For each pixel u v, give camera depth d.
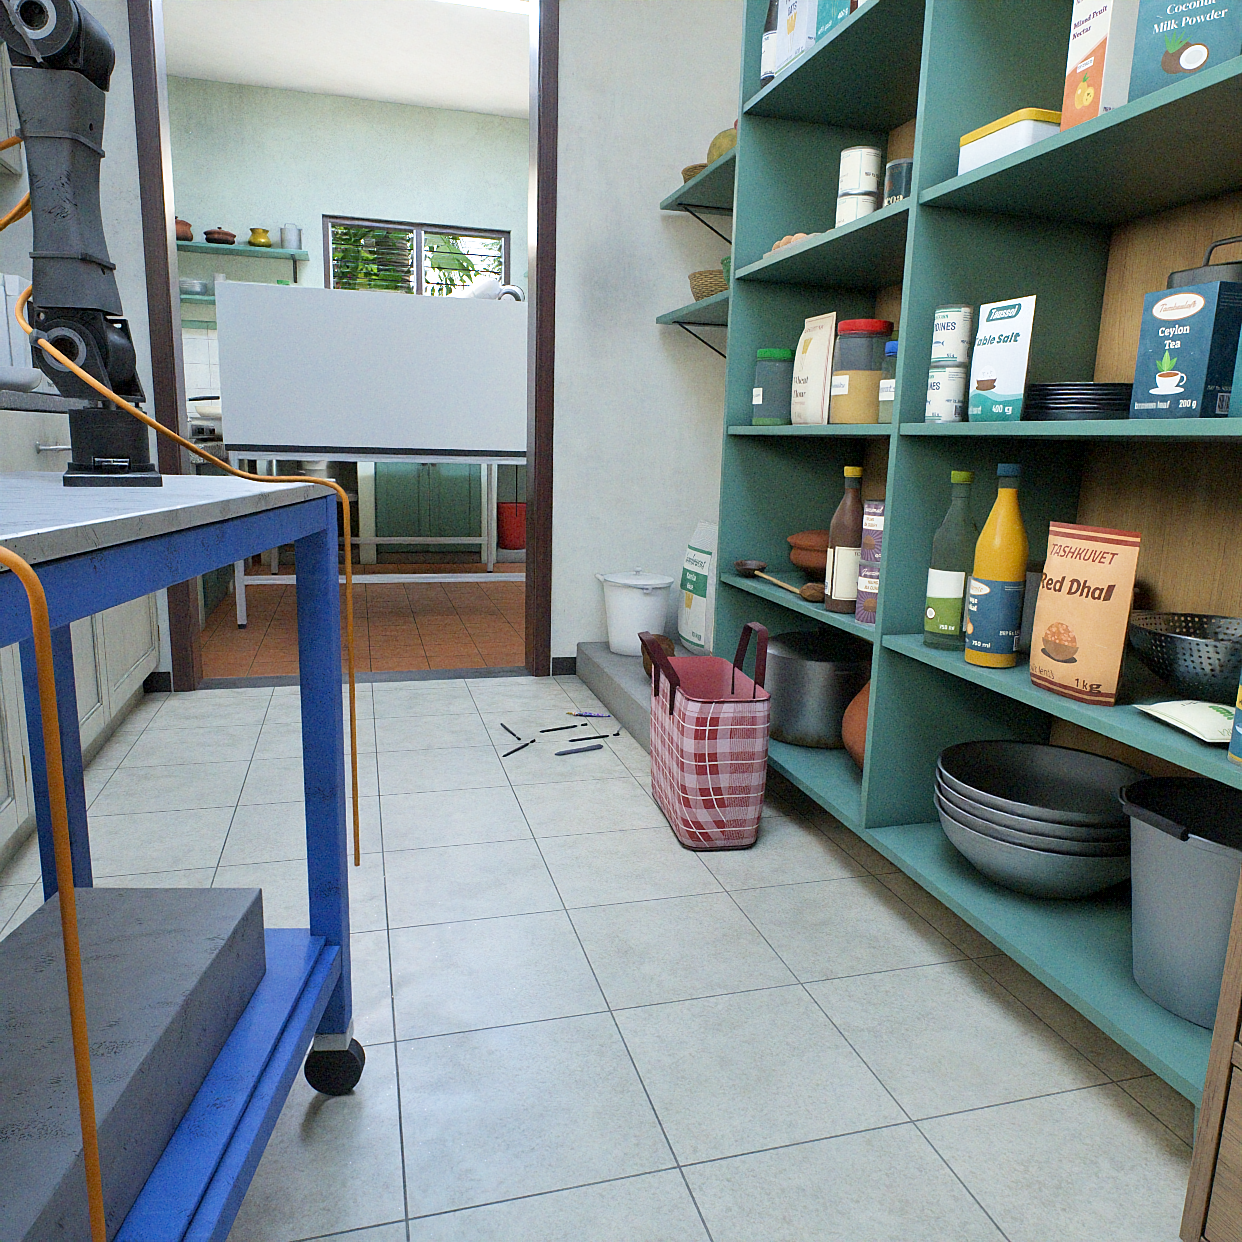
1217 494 1.368
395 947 1.480
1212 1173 0.841
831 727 2.059
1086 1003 1.143
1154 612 1.324
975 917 1.348
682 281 3.064
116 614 2.371
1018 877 1.376
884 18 1.596
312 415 3.713
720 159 2.461
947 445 1.539
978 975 1.447
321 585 1.014
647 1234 0.958
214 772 2.212
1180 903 1.086
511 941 1.507
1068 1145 1.097
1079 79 1.201
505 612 4.334
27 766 1.693
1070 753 1.584
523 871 1.751
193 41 4.982
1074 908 1.378
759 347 2.190
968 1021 1.330
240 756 2.325
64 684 1.034
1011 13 1.425
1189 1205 0.863
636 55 2.889
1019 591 1.331
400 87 5.559
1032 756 1.609
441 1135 1.085
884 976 1.437
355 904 1.611
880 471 2.246
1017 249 1.505
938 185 1.392
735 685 2.036
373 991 1.361
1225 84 0.946
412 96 5.702
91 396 0.818
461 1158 1.051
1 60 2.393
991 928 1.314
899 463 1.522
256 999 0.968
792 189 2.138
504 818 1.992
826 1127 1.115
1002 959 1.495
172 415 2.722
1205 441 1.327
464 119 5.947
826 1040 1.278
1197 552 1.403
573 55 2.840
